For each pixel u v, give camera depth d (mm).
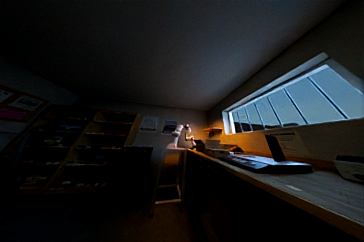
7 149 1112
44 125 1395
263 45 771
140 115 1860
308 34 665
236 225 455
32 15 657
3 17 677
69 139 1514
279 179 287
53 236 602
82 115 1733
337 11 551
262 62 928
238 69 1029
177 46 816
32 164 1106
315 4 539
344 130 468
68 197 994
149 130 1872
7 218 712
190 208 926
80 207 862
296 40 723
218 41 759
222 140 1536
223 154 669
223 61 940
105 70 1152
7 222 680
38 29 742
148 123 1938
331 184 268
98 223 711
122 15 631
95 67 1111
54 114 1491
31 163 1142
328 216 151
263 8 565
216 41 760
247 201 320
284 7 556
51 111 1448
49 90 1434
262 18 609
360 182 297
